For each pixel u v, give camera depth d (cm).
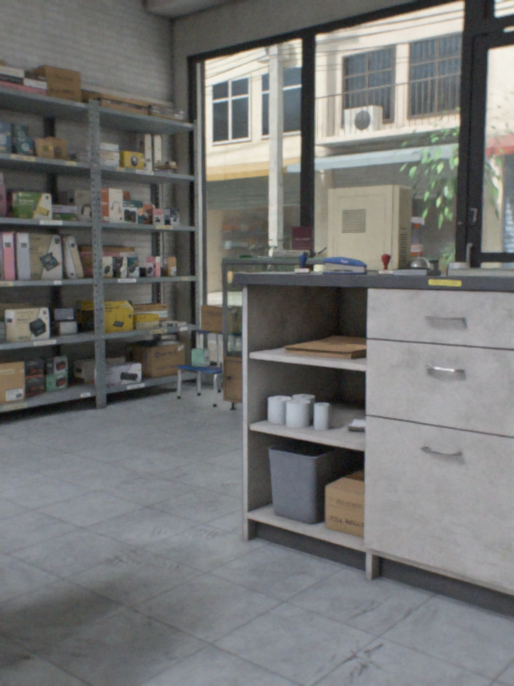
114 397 517.6
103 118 487.4
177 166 571.7
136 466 346.3
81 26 501.7
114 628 195.4
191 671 175.2
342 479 243.3
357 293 282.1
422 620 199.7
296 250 439.7
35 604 209.1
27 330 439.9
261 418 256.0
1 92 412.5
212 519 276.1
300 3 488.2
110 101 470.7
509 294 188.1
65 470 340.1
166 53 560.3
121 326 493.4
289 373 266.3
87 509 287.4
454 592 211.9
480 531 198.6
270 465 249.2
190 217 571.1
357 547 226.2
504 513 193.9
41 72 442.2
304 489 241.5
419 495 209.2
